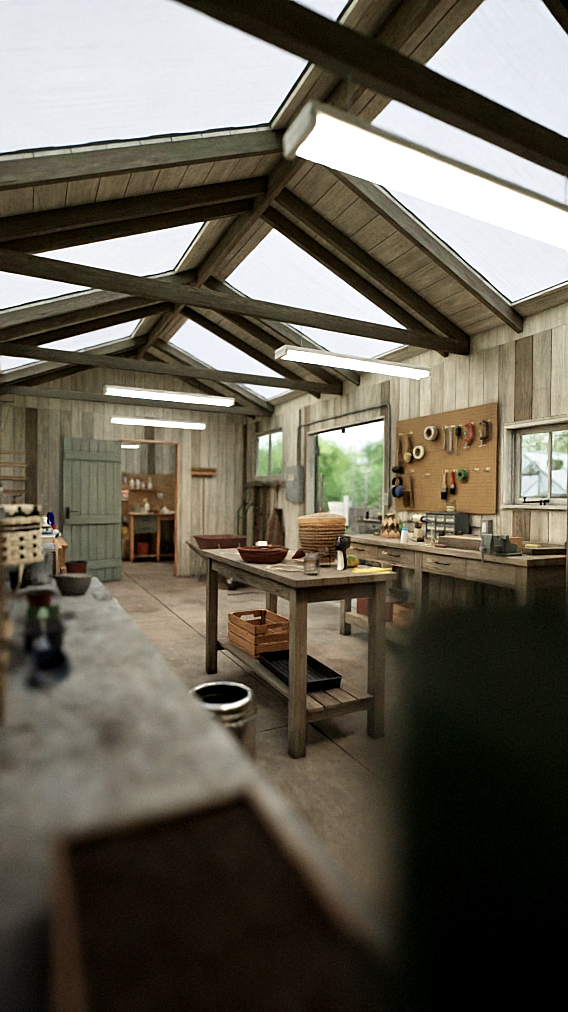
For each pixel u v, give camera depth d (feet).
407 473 14.923
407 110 8.330
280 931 1.179
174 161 8.069
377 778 0.446
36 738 2.404
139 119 7.438
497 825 0.319
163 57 6.415
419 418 14.669
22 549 5.555
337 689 8.611
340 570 8.510
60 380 22.465
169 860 1.403
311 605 18.646
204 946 1.140
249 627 10.377
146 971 1.075
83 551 22.471
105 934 1.166
